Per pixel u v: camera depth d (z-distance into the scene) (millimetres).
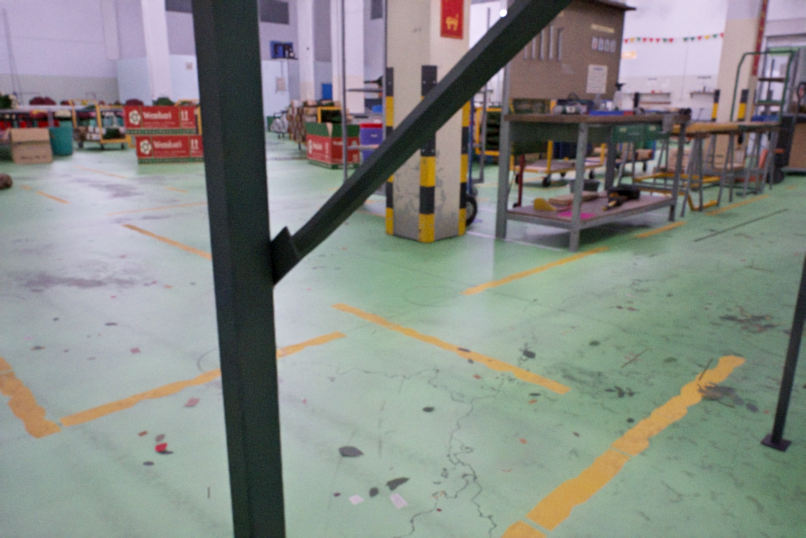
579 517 1348
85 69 26278
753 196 6270
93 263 3475
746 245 4033
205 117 484
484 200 5894
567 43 4371
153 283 3093
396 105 4011
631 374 2072
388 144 402
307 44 26632
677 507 1384
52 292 2935
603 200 4640
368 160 420
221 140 471
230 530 1300
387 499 1405
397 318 2605
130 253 3714
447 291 2989
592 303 2820
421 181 3964
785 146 8633
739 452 1606
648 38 20995
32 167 8714
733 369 2117
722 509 1378
